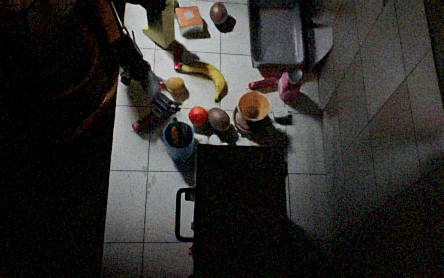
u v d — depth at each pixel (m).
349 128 1.171
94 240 1.971
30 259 1.895
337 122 1.272
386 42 0.950
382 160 0.959
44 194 1.995
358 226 1.091
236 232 0.957
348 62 1.189
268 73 1.453
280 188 1.010
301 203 1.325
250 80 1.431
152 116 1.301
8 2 1.180
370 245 1.014
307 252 1.278
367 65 1.055
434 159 0.749
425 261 0.771
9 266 1.870
